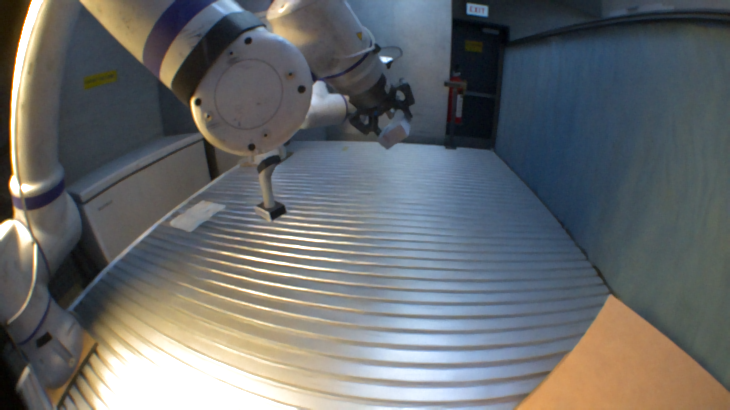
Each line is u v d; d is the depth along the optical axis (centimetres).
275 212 69.2
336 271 52.3
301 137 158.0
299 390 29.3
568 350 31.8
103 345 22.3
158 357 26.3
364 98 41.6
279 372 30.5
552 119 76.7
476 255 57.2
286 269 51.4
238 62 14.3
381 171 104.3
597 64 46.1
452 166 112.6
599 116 49.8
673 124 24.4
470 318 42.0
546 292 45.0
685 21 12.6
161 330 31.3
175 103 158.6
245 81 15.1
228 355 31.2
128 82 117.1
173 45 12.0
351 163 112.5
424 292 48.5
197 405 21.8
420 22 122.1
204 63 13.1
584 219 57.0
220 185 91.5
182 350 29.3
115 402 14.7
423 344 36.7
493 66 320.0
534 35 74.6
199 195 83.1
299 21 24.9
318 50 28.7
